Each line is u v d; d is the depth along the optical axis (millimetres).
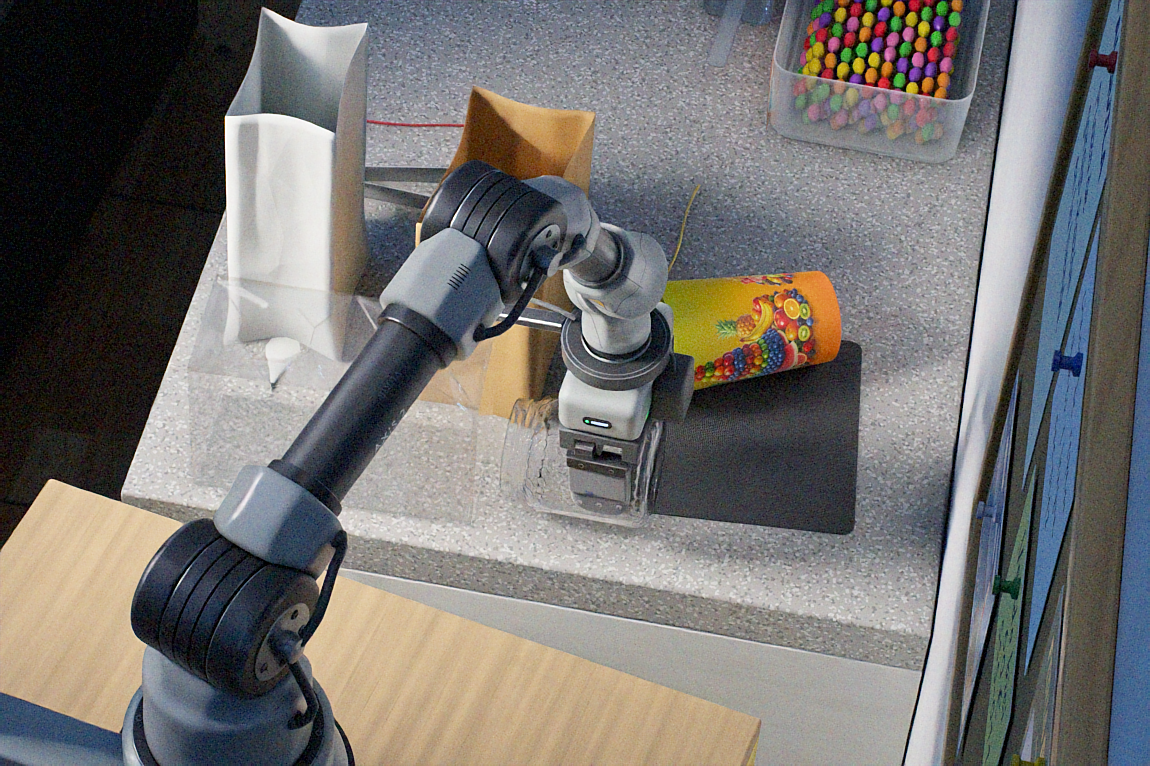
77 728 1816
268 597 1673
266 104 2213
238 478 1718
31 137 3235
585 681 2041
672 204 2363
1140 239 1096
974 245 2353
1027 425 1395
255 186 2125
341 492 1722
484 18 2490
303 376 2223
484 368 2187
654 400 2040
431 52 2459
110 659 2030
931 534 2162
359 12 2485
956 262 2340
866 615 2111
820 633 2121
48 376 3346
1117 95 1152
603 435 2034
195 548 1692
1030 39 2216
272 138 2095
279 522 1691
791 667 2152
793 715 2190
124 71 3485
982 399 2006
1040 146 1858
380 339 1744
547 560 2125
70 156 3372
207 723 1719
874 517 2169
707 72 2464
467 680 2035
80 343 3381
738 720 2028
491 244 1751
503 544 2132
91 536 2096
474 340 1757
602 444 2037
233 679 1678
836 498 2176
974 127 2440
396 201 2342
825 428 2219
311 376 2224
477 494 2160
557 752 2002
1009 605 1287
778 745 2217
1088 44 1385
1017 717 1177
